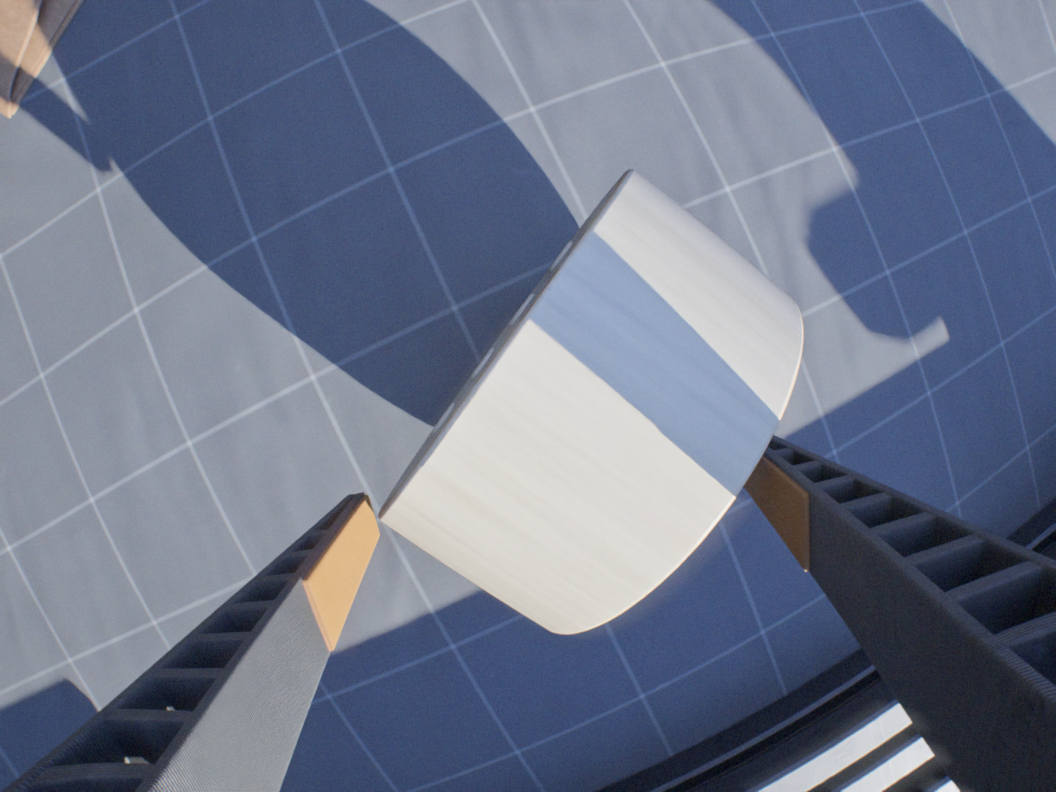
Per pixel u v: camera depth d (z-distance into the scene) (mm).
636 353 105
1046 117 219
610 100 199
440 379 200
